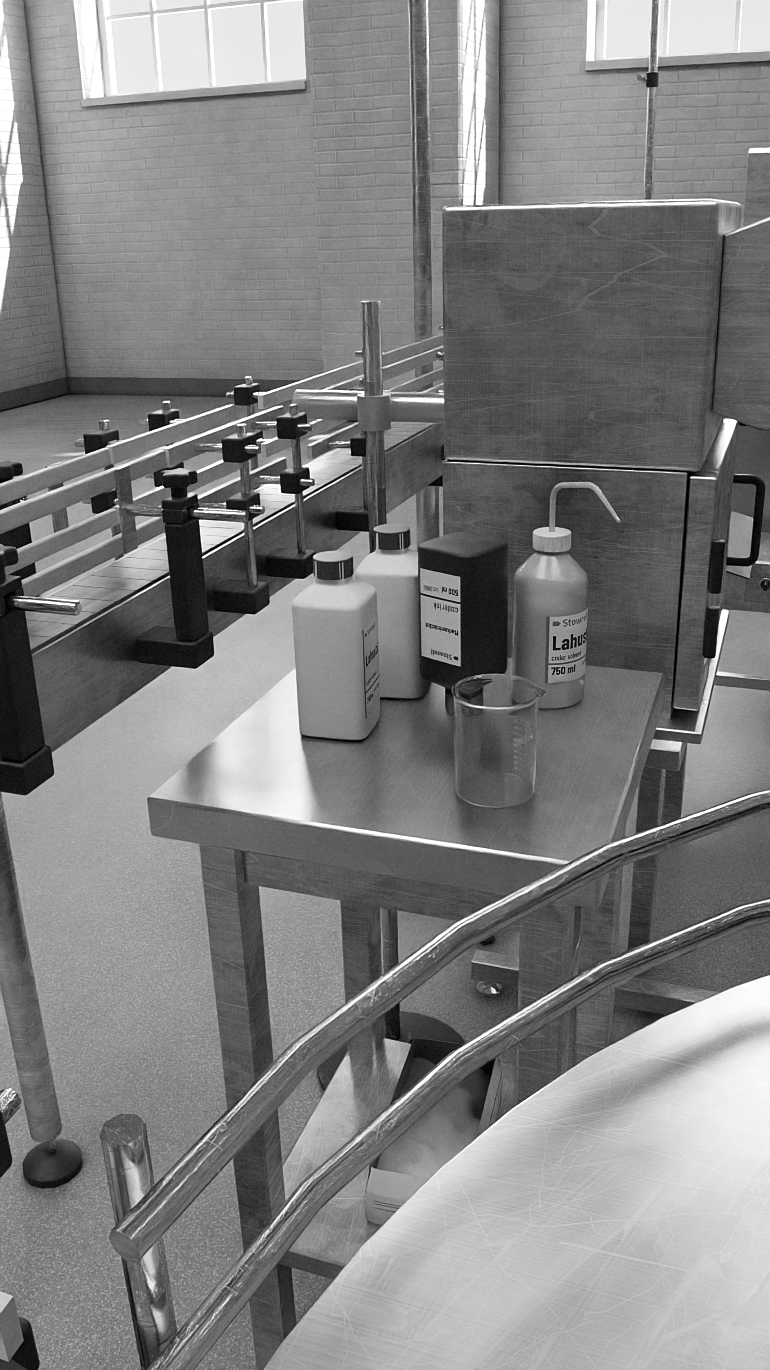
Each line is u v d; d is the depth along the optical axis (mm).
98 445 1349
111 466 1386
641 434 1240
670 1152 473
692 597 1289
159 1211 328
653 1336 393
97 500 1377
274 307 8884
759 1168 462
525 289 1225
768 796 552
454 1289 414
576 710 1147
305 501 1615
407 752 1068
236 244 8798
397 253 7422
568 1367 383
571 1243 431
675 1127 486
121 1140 340
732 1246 427
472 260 1232
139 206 8947
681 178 7590
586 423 1256
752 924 576
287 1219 403
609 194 7778
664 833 522
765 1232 433
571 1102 502
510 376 1265
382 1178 1209
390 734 1106
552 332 1232
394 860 932
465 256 1233
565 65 7569
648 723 1117
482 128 7466
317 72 7166
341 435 1740
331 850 950
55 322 9481
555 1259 425
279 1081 378
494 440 1298
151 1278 361
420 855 921
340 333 7750
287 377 9061
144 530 1233
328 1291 414
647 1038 540
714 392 1275
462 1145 1290
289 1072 382
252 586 1377
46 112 8915
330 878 1011
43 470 1173
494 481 1315
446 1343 393
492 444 1300
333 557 1057
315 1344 394
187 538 1165
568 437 1268
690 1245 428
